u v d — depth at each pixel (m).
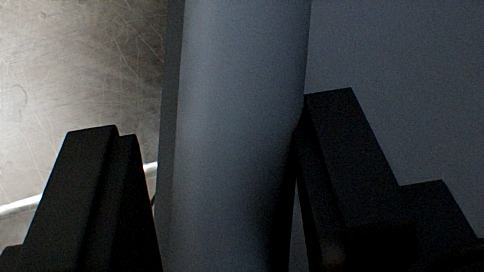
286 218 0.108
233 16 0.094
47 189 0.098
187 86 0.092
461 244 0.080
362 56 0.241
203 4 0.092
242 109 0.096
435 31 0.245
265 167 0.100
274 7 0.099
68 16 0.369
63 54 0.367
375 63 0.242
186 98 0.092
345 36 0.240
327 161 0.094
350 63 0.241
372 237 0.080
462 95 0.248
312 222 0.091
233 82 0.095
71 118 0.366
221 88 0.094
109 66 0.370
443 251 0.079
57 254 0.083
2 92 0.362
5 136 0.361
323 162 0.098
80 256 0.083
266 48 0.098
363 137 0.098
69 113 0.366
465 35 0.247
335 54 0.240
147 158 0.369
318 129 0.103
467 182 0.249
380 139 0.243
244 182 0.097
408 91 0.244
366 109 0.242
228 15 0.093
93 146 0.108
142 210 0.111
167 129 0.217
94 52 0.369
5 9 0.365
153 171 0.371
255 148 0.098
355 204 0.084
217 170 0.094
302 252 0.240
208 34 0.092
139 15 0.374
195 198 0.092
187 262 0.092
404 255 0.081
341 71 0.240
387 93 0.243
